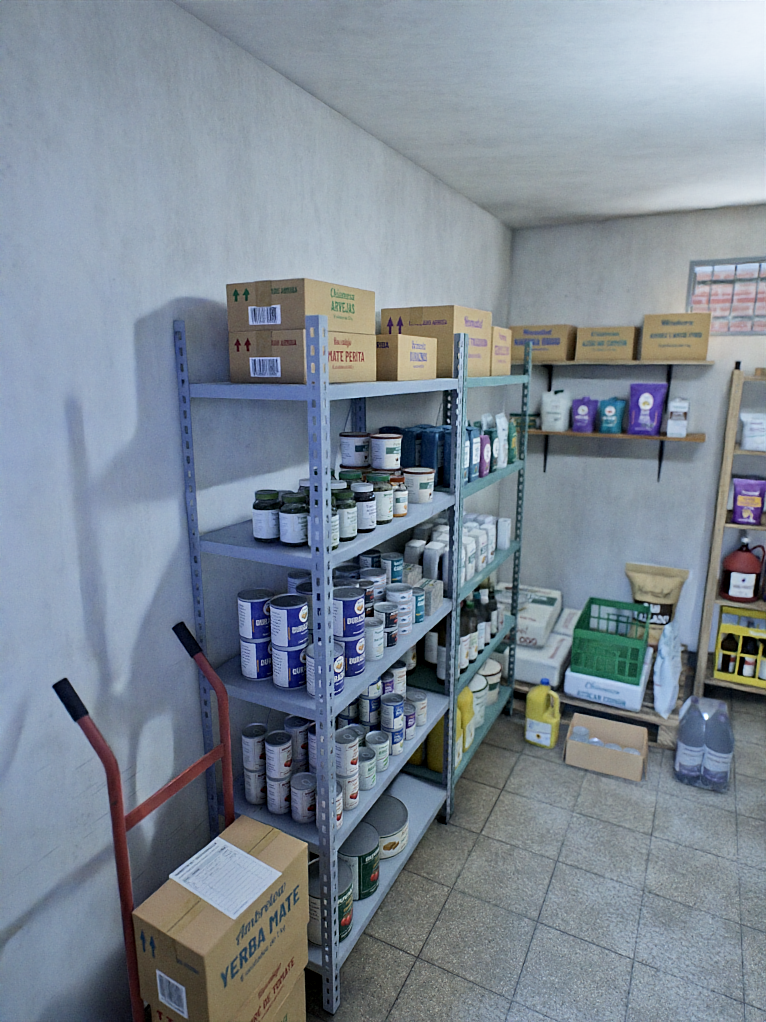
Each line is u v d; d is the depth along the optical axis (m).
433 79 1.834
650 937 2.043
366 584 1.966
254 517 1.621
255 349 1.555
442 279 2.983
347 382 1.654
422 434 2.355
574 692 3.215
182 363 1.557
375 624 1.851
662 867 2.328
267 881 1.428
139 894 1.654
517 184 2.898
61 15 1.219
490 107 2.033
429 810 2.405
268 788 1.799
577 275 3.725
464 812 2.613
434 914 2.128
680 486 3.704
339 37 1.600
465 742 2.749
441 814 2.602
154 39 1.413
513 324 3.951
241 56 1.658
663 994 1.858
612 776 2.843
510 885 2.246
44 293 1.248
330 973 1.764
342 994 1.857
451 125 2.186
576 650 3.178
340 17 1.508
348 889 1.838
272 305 1.503
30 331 1.231
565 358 3.585
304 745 1.866
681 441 3.653
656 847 2.424
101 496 1.417
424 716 2.245
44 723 1.350
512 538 4.242
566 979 1.903
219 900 1.377
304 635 1.682
